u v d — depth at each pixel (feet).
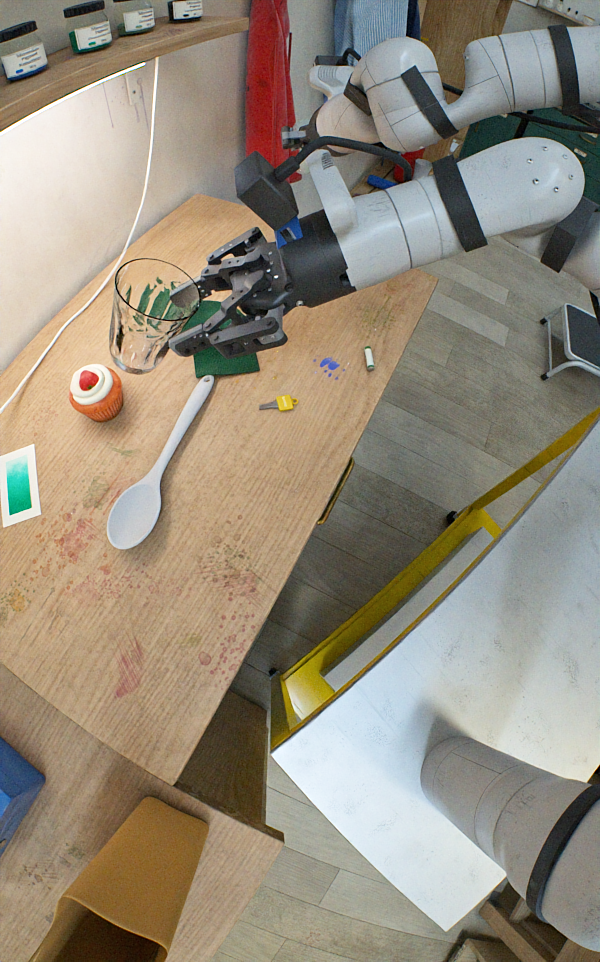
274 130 2.226
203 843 1.096
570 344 5.317
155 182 2.100
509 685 1.413
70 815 1.193
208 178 2.518
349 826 1.187
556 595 1.565
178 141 2.039
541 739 1.330
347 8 2.310
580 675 1.435
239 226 2.291
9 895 0.990
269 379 1.847
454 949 2.801
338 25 2.460
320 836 3.373
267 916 2.962
